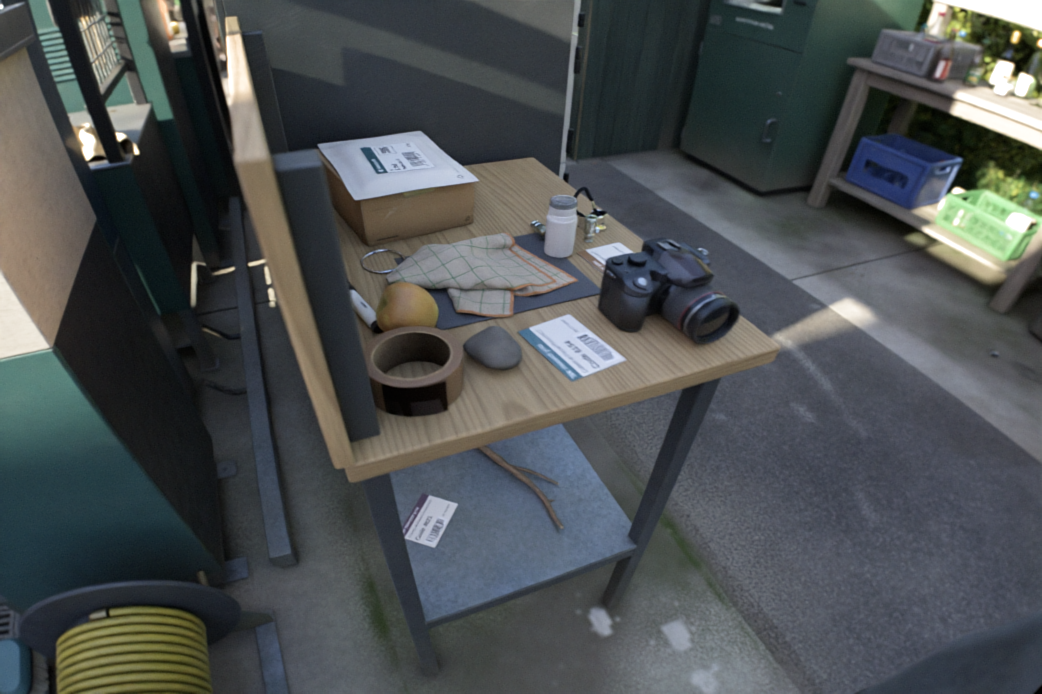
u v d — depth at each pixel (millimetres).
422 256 758
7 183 666
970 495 1468
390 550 689
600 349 642
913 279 2416
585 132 3348
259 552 1320
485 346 600
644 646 1160
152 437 1007
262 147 312
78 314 818
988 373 1899
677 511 1443
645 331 674
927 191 2572
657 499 898
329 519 1405
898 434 1663
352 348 451
